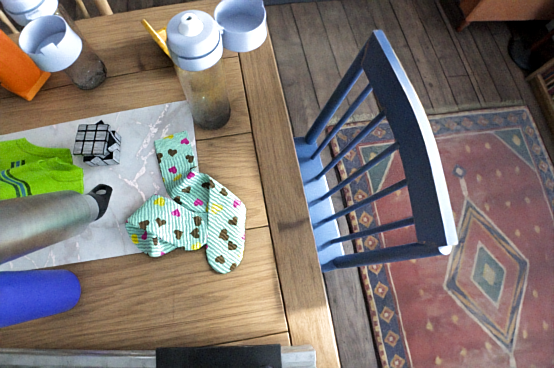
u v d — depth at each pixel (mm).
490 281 1238
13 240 282
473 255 1263
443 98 1462
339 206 1294
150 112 539
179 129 534
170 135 525
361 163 1340
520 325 1195
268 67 576
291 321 466
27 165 458
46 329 441
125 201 497
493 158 1387
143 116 537
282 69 1448
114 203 495
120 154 517
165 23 594
